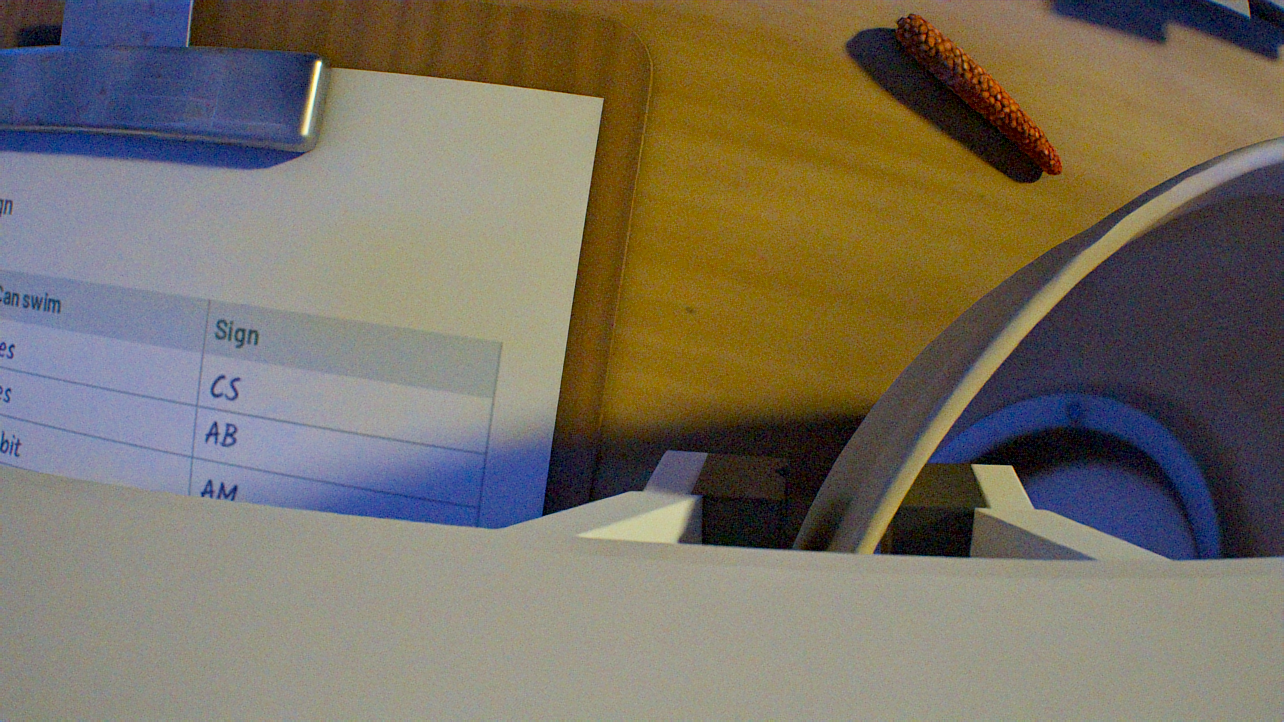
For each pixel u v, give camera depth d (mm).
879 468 90
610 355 188
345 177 185
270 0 184
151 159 184
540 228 186
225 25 184
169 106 176
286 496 187
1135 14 191
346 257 185
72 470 186
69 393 185
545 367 187
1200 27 191
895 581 56
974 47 190
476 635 51
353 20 185
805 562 61
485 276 186
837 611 53
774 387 192
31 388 185
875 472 91
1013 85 191
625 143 187
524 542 64
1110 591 53
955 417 86
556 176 186
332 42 185
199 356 185
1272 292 142
